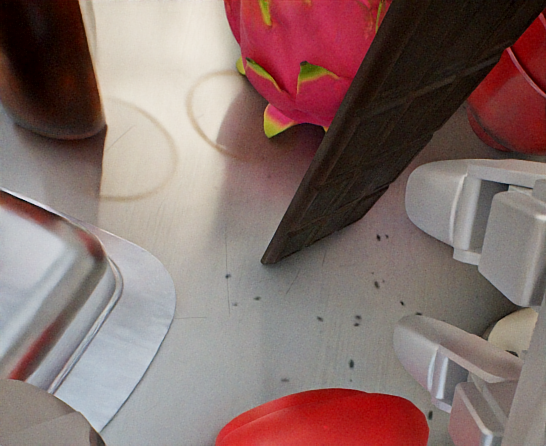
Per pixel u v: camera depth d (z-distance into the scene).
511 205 0.092
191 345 0.231
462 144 0.325
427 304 0.285
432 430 0.266
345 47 0.218
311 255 0.266
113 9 0.260
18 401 0.075
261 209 0.262
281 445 0.170
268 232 0.260
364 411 0.179
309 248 0.267
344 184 0.190
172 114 0.257
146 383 0.220
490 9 0.128
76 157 0.235
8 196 0.182
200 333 0.234
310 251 0.266
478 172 0.111
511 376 0.127
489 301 0.302
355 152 0.164
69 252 0.181
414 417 0.185
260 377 0.239
